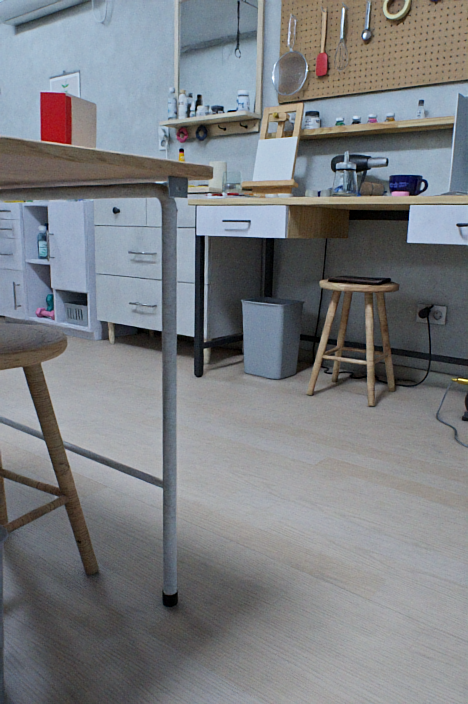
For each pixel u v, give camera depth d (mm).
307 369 2675
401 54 2294
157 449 1679
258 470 1550
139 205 2772
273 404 2133
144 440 1747
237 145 2871
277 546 1181
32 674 827
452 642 911
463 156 1951
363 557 1147
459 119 1868
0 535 708
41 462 1567
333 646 898
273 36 2650
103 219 2947
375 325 2571
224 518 1290
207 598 1009
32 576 1059
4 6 3573
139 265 2838
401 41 2285
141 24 3130
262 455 1653
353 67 2424
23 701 779
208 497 1388
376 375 2593
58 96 840
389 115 2311
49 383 2343
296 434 1827
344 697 799
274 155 2499
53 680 817
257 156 2554
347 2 2393
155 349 3031
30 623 933
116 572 1079
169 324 879
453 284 2332
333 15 2440
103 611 968
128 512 1306
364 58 2388
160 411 2023
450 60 2185
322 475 1527
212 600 1004
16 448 1660
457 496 1421
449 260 2327
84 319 3249
